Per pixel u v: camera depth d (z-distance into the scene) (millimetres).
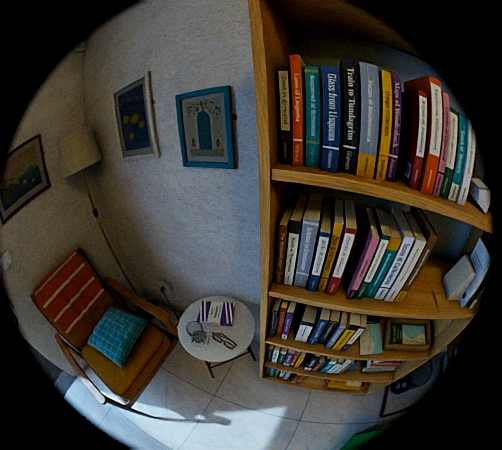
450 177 196
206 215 853
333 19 210
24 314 507
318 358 660
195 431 702
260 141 293
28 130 454
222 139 630
